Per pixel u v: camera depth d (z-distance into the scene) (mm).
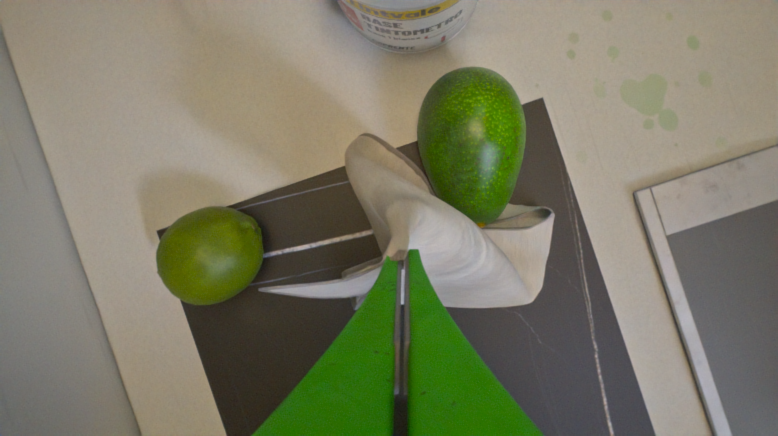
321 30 365
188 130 372
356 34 364
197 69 371
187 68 371
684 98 353
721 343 353
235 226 324
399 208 192
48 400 317
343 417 88
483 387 97
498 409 90
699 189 346
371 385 97
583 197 359
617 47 354
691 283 353
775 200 348
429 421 87
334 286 196
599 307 359
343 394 94
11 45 378
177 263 312
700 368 349
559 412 362
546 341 361
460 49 360
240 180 371
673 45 352
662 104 353
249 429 375
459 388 96
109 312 380
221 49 369
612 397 360
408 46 338
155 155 374
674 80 353
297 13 366
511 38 358
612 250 359
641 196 348
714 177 345
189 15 370
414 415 90
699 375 349
